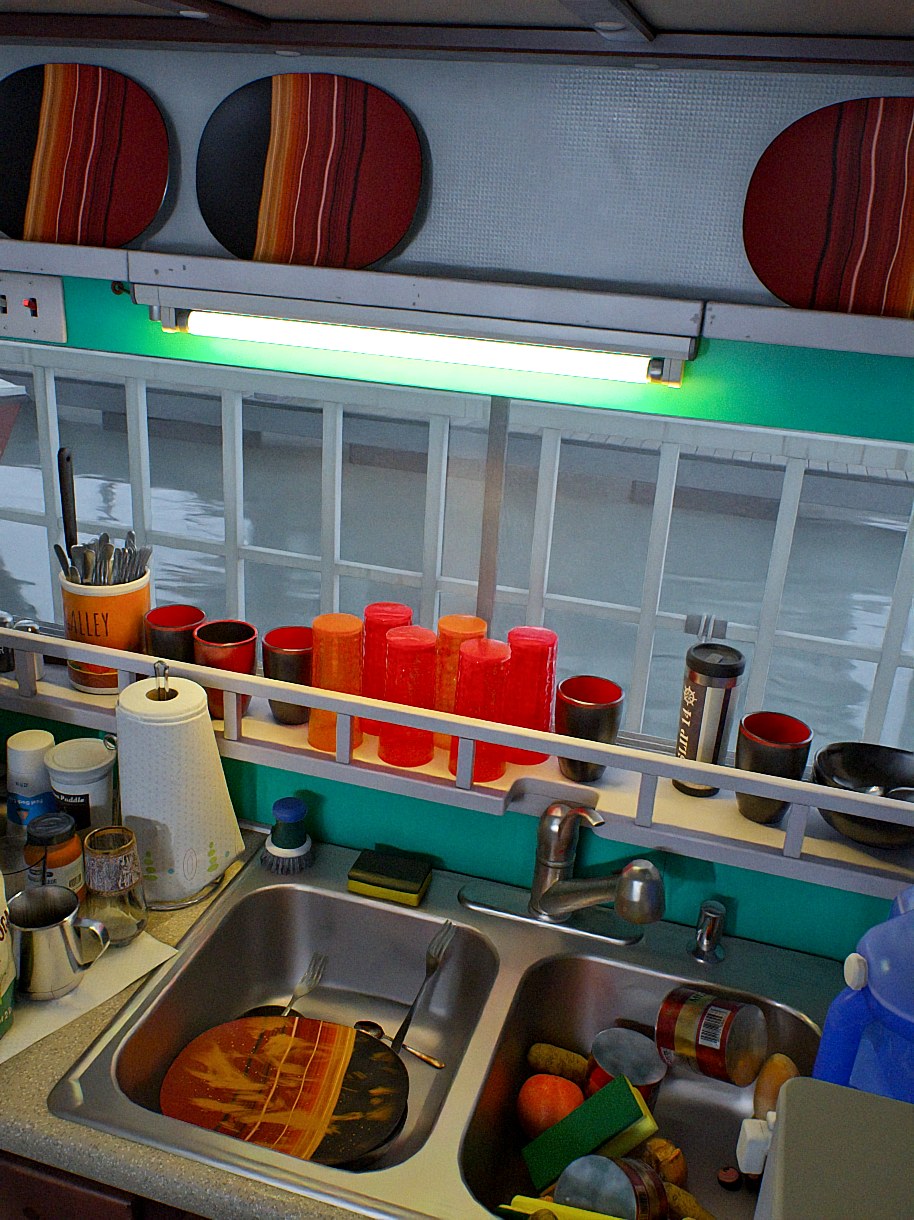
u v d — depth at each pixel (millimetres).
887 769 1409
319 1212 1046
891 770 1408
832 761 1407
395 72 1272
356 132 1298
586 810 1368
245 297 1278
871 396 1156
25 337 1427
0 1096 1152
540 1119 1297
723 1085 1406
